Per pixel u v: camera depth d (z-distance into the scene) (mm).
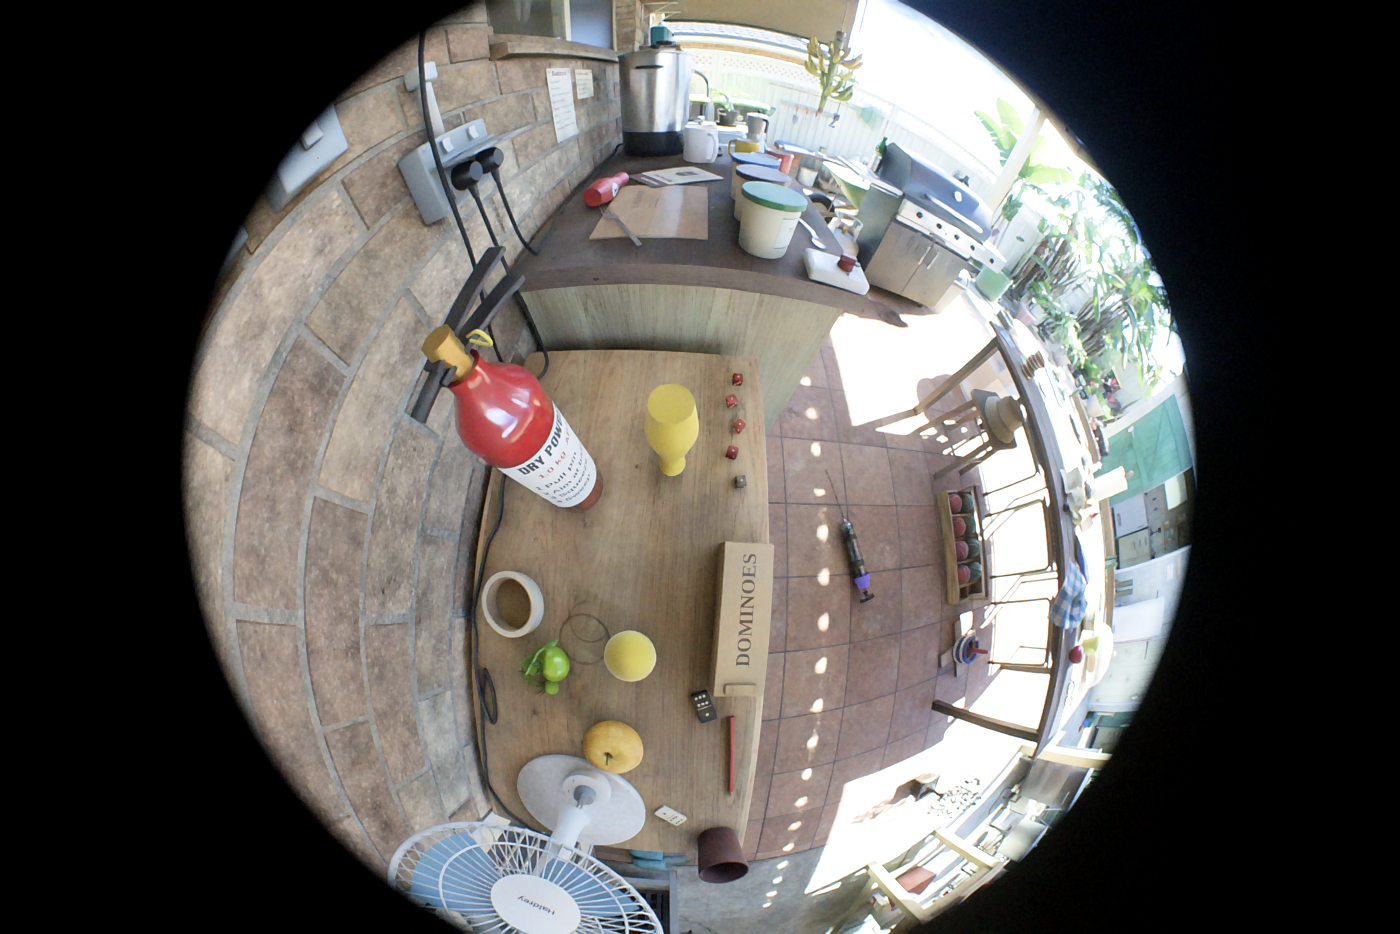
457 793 179
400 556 237
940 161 1628
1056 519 496
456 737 244
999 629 986
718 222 443
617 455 440
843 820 658
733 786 276
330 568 131
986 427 894
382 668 166
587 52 196
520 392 189
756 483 436
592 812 225
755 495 430
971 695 861
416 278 209
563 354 500
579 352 503
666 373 493
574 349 572
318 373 112
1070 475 489
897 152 811
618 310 475
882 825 595
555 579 376
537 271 378
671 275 404
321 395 121
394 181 104
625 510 414
